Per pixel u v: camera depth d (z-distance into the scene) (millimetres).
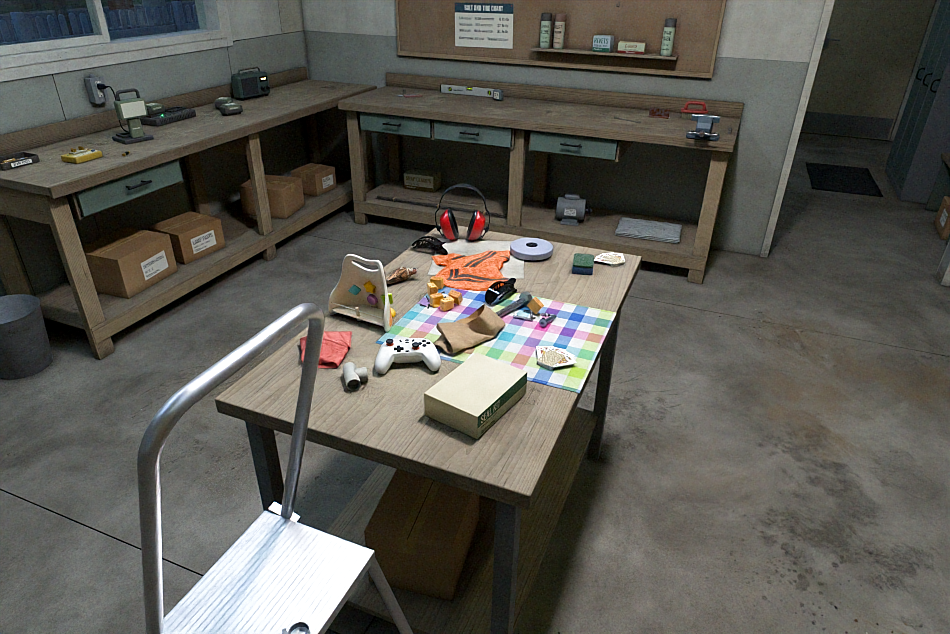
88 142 3254
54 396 2850
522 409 1418
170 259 3506
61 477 2413
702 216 3730
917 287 3920
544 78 4322
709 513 2300
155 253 3397
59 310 3166
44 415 2733
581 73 4215
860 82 6961
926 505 2348
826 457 2568
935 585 2047
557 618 1927
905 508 2334
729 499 2361
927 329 3473
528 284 1958
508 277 1996
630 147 4309
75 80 3294
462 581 1778
